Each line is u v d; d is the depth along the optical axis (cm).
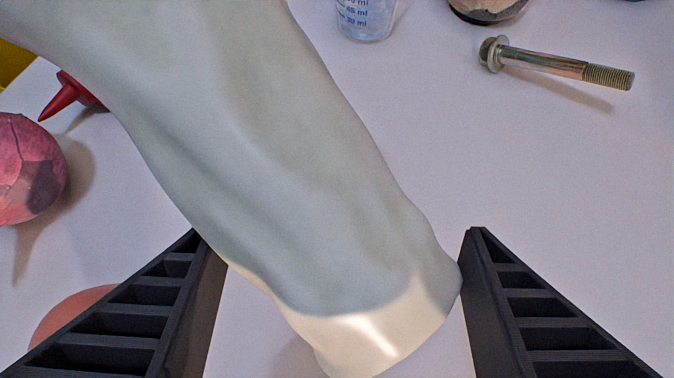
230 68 7.7
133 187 30.4
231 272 27.5
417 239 10.2
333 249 8.9
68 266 27.5
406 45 37.4
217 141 7.8
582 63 30.4
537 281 9.9
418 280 10.0
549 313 9.8
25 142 25.1
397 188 10.2
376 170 9.6
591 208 30.0
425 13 39.4
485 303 9.8
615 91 35.4
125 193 30.1
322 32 38.0
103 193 30.1
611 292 27.1
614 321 26.2
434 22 38.9
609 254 28.4
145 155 8.8
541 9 40.2
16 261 27.6
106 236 28.5
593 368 8.3
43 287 26.8
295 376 24.6
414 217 10.3
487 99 34.6
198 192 8.8
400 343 9.9
